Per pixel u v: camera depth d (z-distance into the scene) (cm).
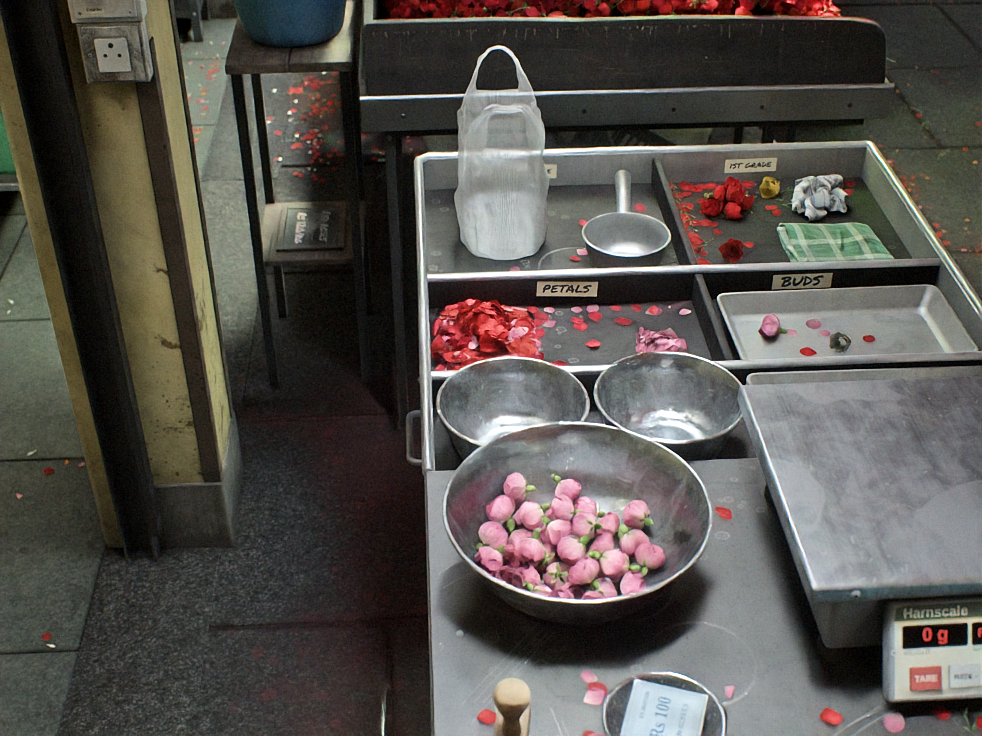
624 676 120.0
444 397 152.9
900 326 177.3
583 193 208.8
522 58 237.2
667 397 160.4
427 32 233.2
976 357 162.9
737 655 122.0
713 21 235.1
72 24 193.6
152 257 218.1
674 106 243.3
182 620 241.4
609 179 211.0
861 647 121.8
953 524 118.3
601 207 205.0
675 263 191.1
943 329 175.0
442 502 139.7
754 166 211.1
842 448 127.3
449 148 367.4
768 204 205.8
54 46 191.3
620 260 183.2
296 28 255.7
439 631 124.6
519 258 192.3
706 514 126.2
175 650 235.4
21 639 237.8
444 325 172.8
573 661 121.5
